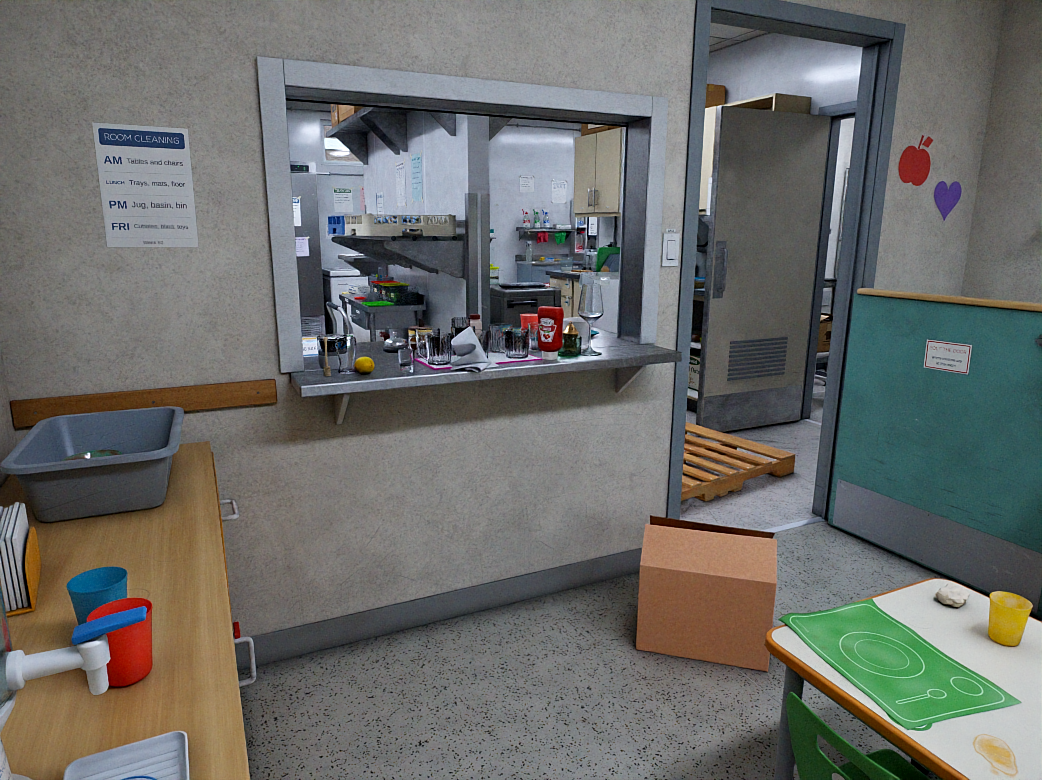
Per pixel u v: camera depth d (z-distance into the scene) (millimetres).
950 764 1095
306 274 7176
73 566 1176
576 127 8956
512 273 9001
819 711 1948
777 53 4770
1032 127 2906
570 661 2167
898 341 2766
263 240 1898
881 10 2672
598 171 6325
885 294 2782
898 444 2811
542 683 2062
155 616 1027
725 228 4230
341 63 1889
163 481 1414
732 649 2135
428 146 4133
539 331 2205
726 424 4572
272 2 1788
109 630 638
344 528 2175
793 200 4416
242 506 2025
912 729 1171
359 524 2193
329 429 2088
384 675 2095
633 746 1813
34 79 1614
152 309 1818
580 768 1739
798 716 1230
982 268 3143
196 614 1033
